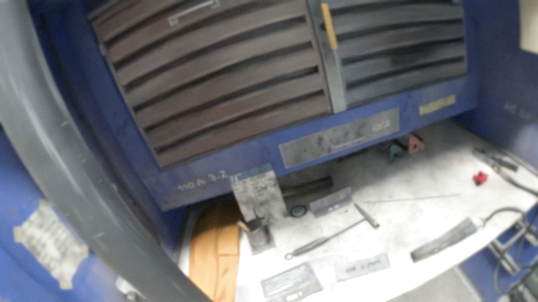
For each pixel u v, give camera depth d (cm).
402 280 44.5
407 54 59.7
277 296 51.9
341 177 85.6
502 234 65.9
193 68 56.8
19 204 25.2
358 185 78.6
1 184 22.1
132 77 55.6
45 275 25.7
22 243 23.4
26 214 26.2
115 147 61.1
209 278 63.5
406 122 69.8
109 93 54.7
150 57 53.5
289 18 53.6
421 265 45.4
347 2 51.4
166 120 66.9
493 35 48.6
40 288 23.3
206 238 79.4
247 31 54.9
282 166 72.9
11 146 25.6
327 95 64.5
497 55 50.7
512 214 41.3
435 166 71.4
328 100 65.3
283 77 64.7
